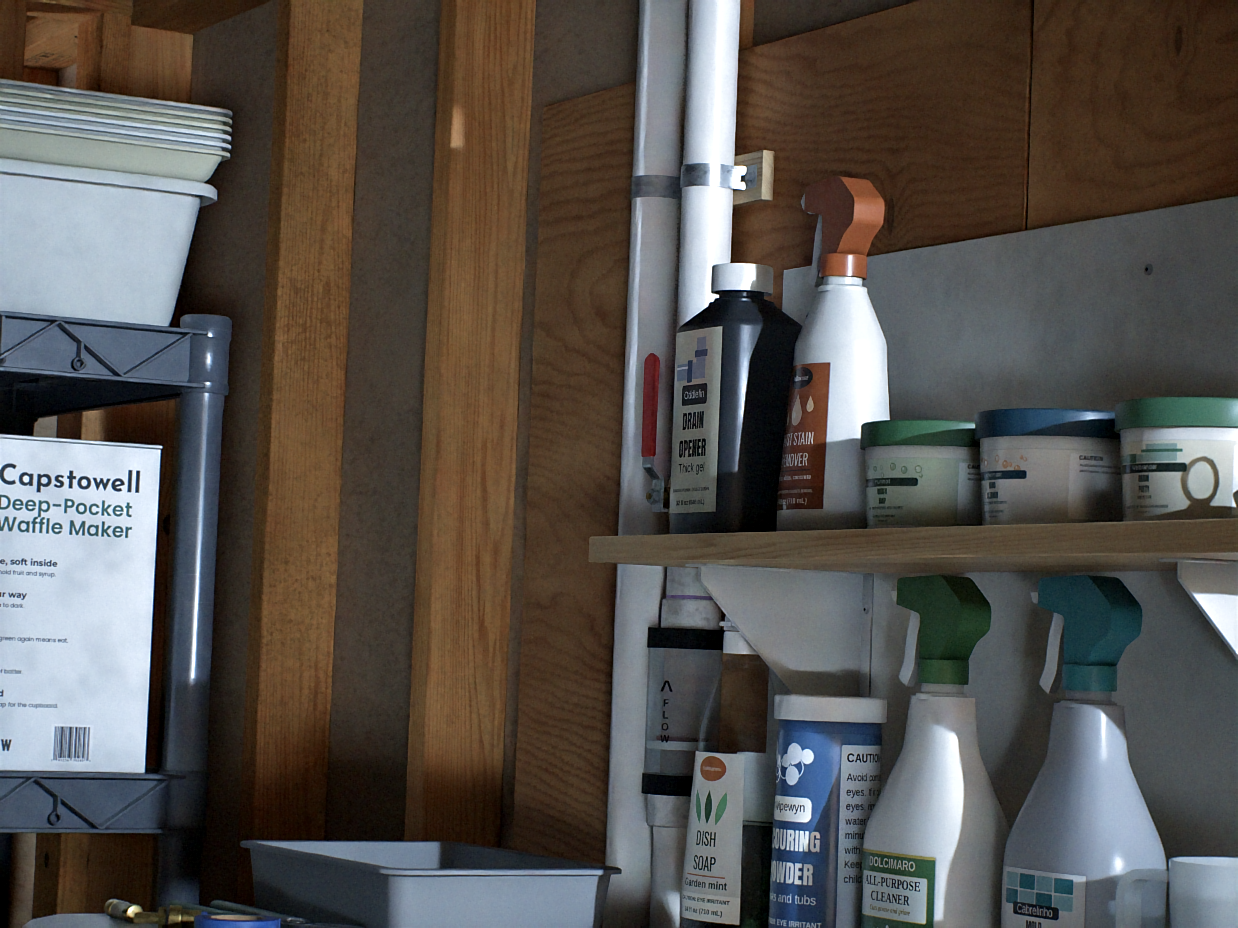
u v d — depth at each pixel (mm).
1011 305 2101
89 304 2933
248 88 3616
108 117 2906
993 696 2089
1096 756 1845
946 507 1967
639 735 2446
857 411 2092
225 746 3542
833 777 2061
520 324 2966
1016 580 2075
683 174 2417
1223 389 1905
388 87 3275
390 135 3262
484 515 2938
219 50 3704
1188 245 1943
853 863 2061
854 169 2303
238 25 3656
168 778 2908
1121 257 2001
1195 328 1932
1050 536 1759
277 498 3268
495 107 2960
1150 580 1954
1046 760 1881
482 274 2946
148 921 2268
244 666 3509
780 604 2194
